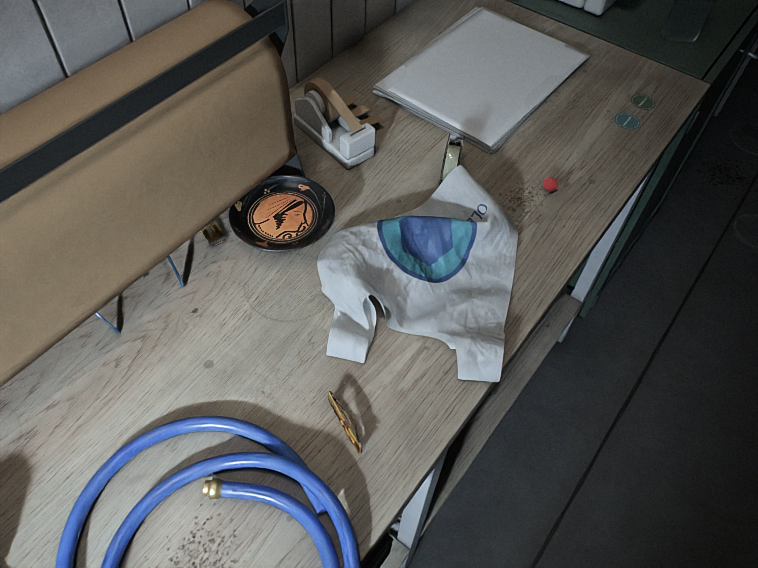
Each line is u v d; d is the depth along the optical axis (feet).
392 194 3.256
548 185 3.261
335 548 2.220
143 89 2.110
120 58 2.289
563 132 3.596
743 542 5.157
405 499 2.332
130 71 2.251
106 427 2.454
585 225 3.176
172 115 2.280
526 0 4.427
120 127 2.125
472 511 5.226
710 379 6.048
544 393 5.896
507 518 5.203
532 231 3.139
